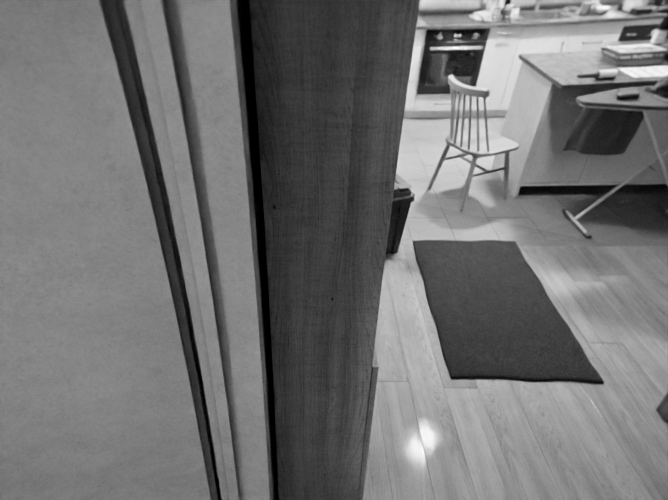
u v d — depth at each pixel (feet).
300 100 3.004
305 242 3.638
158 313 3.302
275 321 4.127
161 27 2.292
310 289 3.918
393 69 2.908
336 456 5.329
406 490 6.257
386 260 10.273
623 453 6.833
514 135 12.722
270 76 2.920
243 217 2.939
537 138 11.706
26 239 2.804
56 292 3.044
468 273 9.921
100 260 2.972
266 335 4.604
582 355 8.162
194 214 2.878
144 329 3.359
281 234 3.592
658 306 9.277
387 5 2.717
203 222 2.958
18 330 3.153
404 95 2.998
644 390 7.700
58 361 3.367
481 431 6.969
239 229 2.991
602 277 9.943
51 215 2.748
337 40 2.811
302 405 4.810
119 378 3.578
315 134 3.133
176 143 2.615
